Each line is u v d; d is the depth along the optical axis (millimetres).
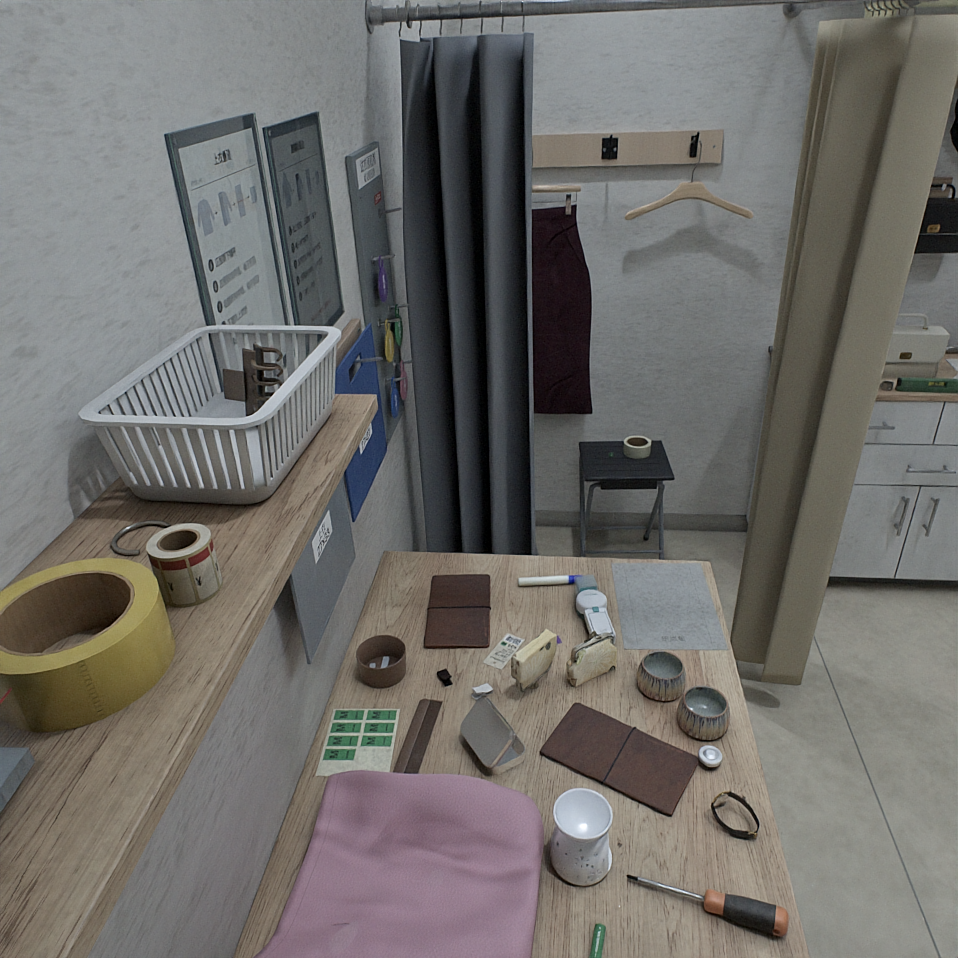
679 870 1051
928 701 2388
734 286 2733
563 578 1599
